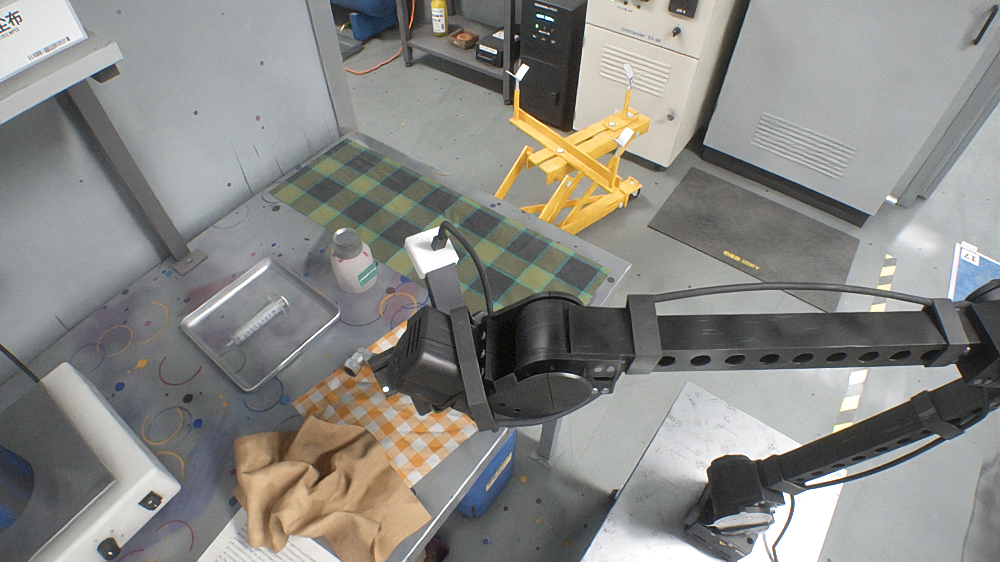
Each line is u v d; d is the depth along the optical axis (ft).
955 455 5.156
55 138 2.292
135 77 2.475
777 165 7.374
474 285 2.908
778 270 6.750
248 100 3.084
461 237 1.444
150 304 2.837
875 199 6.782
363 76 9.809
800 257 6.894
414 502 2.169
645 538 2.595
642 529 2.623
